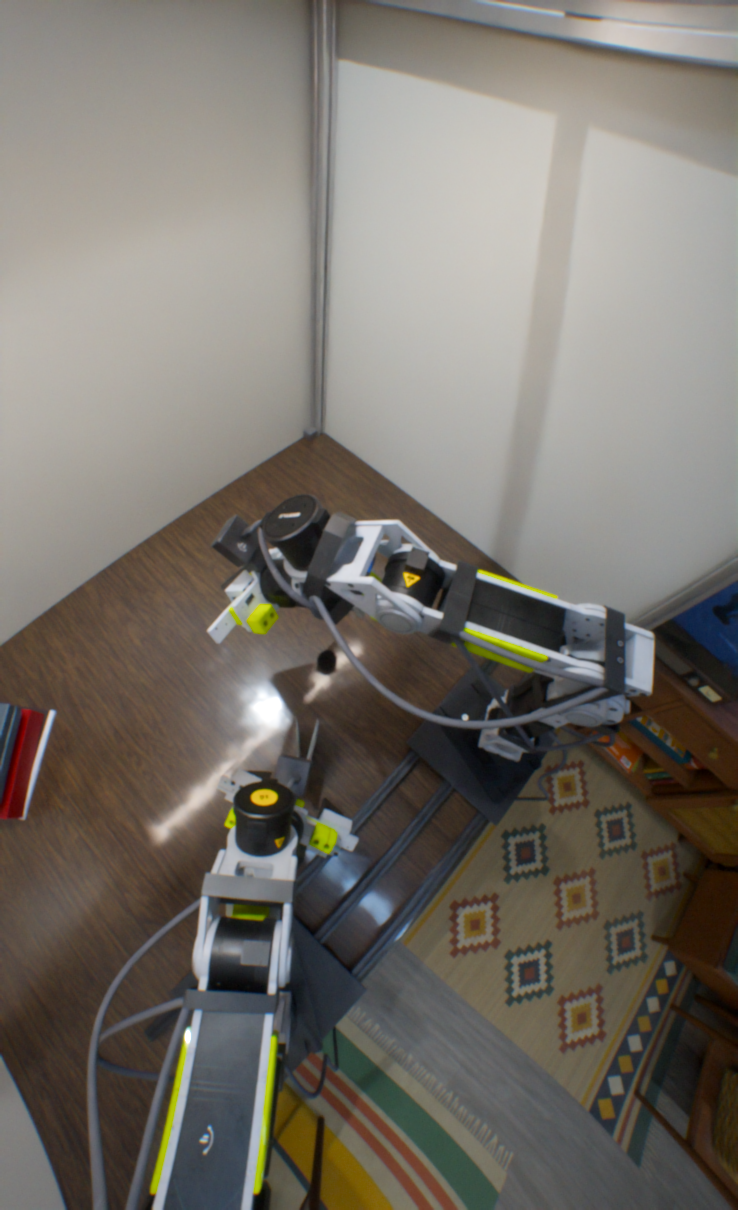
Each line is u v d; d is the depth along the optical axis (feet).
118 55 1.123
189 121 1.371
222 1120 0.712
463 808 2.367
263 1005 0.879
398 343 2.463
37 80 1.050
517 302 1.794
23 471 1.948
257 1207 0.697
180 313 2.011
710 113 0.975
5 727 2.019
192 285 1.942
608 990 3.873
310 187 1.961
